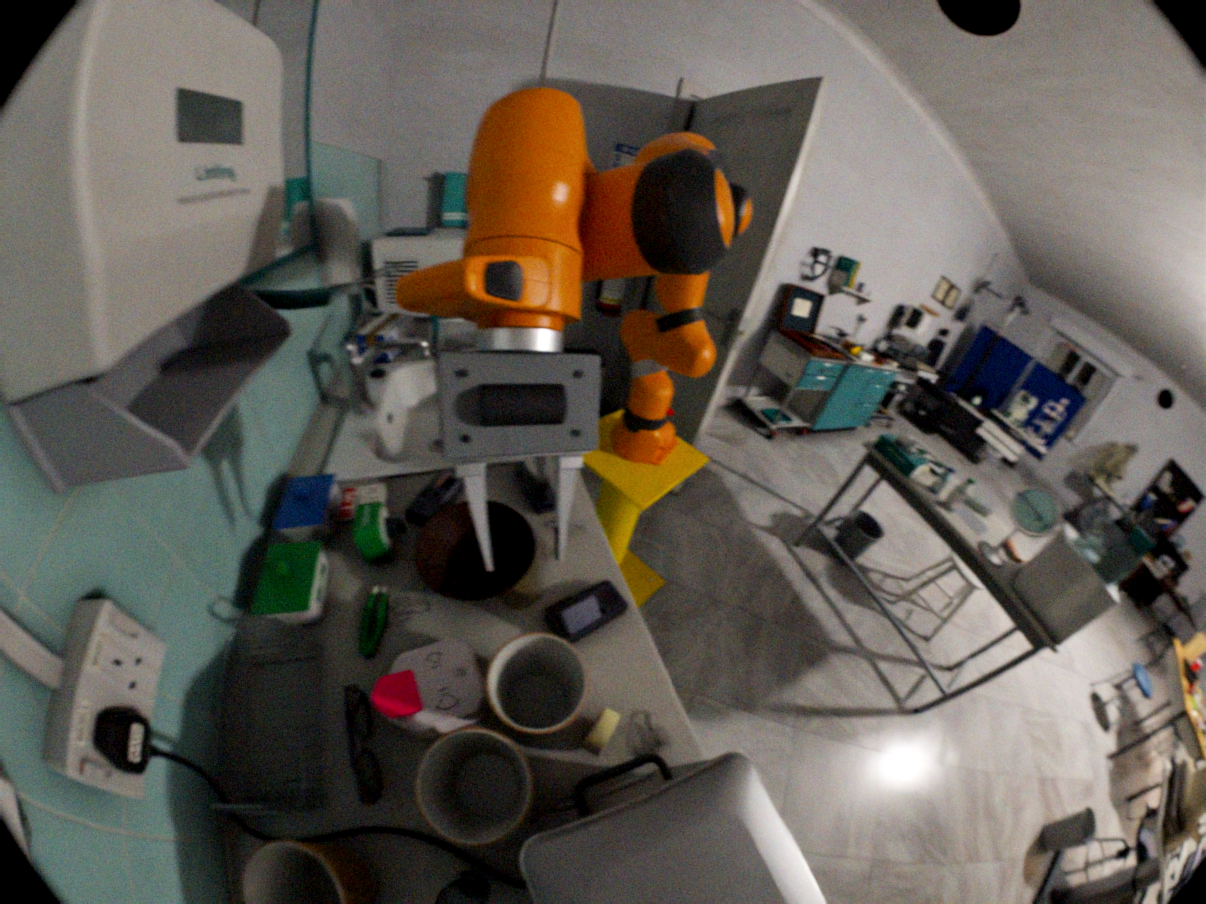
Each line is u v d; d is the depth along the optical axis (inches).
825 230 83.89
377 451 25.40
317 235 23.87
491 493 24.30
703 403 65.23
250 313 10.64
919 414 159.24
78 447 3.59
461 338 42.24
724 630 55.33
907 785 34.93
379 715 12.28
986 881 18.05
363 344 33.21
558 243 7.81
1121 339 95.46
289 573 13.98
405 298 6.54
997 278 133.76
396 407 32.63
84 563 4.15
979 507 45.76
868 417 124.08
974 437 142.92
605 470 36.20
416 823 9.35
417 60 33.82
